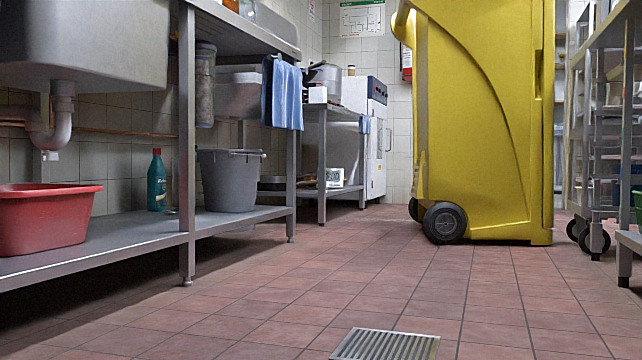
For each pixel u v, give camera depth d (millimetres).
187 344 1105
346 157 4128
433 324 1253
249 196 2202
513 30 2373
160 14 1465
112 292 1524
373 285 1635
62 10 1134
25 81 1383
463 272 1836
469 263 1996
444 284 1657
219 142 3019
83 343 1106
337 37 4763
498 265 1963
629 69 1624
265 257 2082
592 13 3576
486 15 2378
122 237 1468
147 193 2174
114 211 2180
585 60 2139
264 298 1473
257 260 2019
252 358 1031
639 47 2071
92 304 1398
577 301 1470
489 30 2380
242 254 2142
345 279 1714
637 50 2077
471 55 2392
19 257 1166
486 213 2430
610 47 2042
